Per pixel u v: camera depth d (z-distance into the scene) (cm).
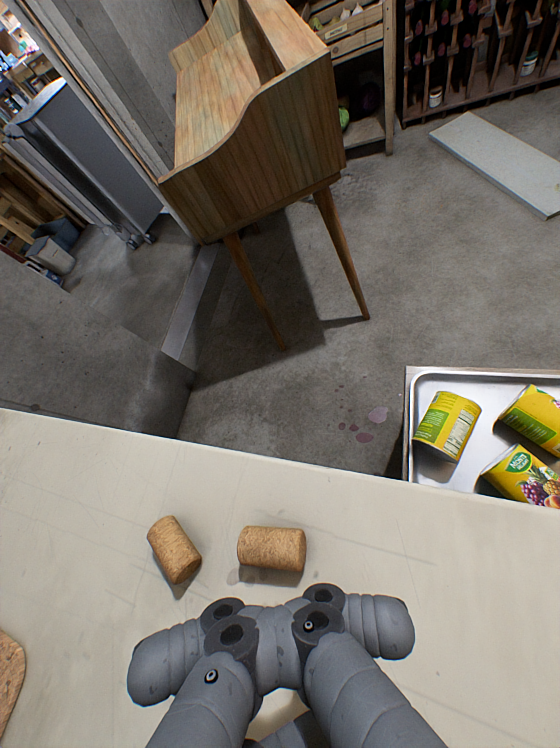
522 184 122.6
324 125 57.0
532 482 38.2
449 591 15.8
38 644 23.1
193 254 194.5
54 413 86.3
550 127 132.9
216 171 60.6
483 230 122.7
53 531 27.5
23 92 376.4
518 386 49.8
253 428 122.1
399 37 154.3
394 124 175.8
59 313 86.6
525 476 38.7
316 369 123.3
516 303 105.1
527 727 13.0
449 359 105.2
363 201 156.8
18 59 389.2
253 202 68.0
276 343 137.0
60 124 157.3
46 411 84.3
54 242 239.2
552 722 12.8
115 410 105.1
